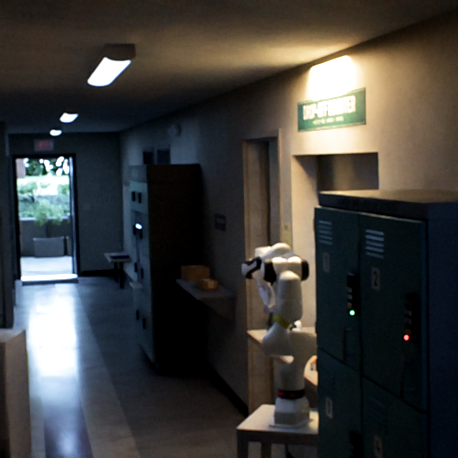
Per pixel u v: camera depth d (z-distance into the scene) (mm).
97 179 15839
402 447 2787
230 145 7128
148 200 8359
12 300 11242
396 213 2810
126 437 6569
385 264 2859
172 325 8481
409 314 2645
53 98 7398
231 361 7433
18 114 9627
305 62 5104
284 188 5670
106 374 8535
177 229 8427
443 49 3442
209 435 6564
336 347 3360
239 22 3537
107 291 14008
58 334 10594
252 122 6402
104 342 10052
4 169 11113
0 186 11118
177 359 8513
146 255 8589
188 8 3179
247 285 6753
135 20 3417
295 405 3989
